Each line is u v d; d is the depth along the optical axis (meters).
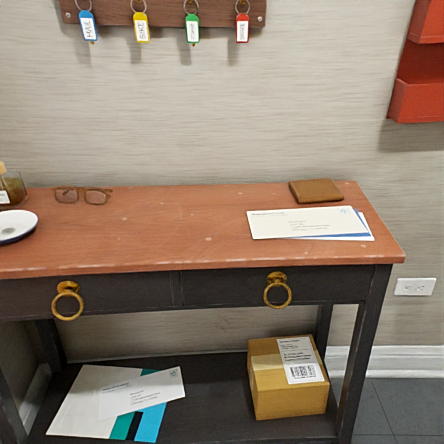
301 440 1.175
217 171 1.059
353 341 0.990
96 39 0.846
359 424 1.371
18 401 1.283
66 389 1.294
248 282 0.843
